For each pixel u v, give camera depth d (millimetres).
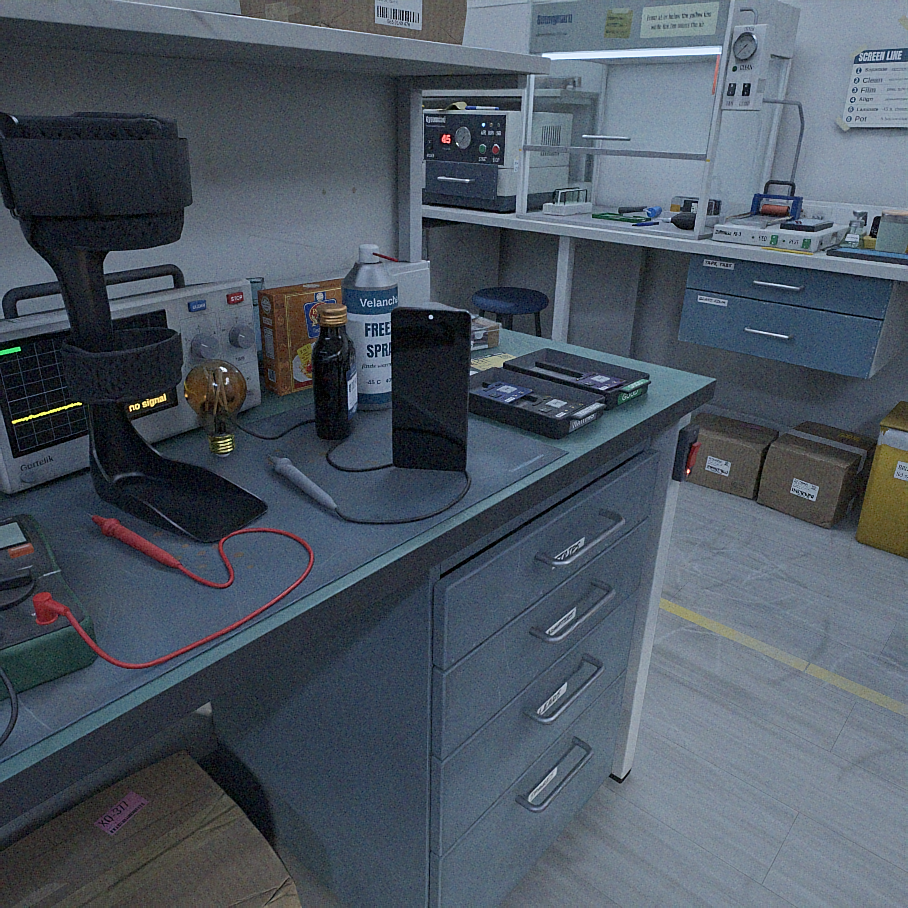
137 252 974
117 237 531
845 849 1219
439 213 2696
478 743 861
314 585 557
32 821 1100
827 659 1654
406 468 747
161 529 626
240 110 1026
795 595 1878
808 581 1937
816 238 1959
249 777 1175
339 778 973
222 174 1033
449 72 1082
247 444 791
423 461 733
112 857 917
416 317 674
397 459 735
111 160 504
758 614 1801
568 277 2458
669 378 1038
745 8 1918
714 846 1218
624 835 1233
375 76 1184
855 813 1284
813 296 1976
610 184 2783
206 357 783
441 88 1159
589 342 3163
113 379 585
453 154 2680
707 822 1260
